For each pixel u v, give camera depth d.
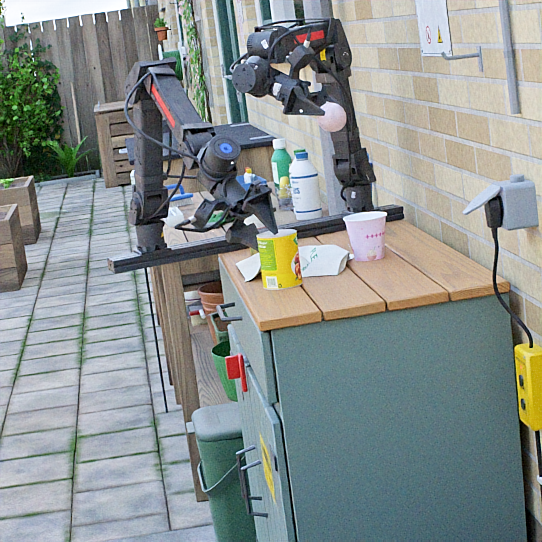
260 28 2.689
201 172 2.432
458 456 2.244
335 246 2.535
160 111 2.561
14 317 6.929
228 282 2.722
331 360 2.183
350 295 2.243
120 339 6.081
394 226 2.897
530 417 2.108
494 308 2.203
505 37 2.014
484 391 2.228
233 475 3.211
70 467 4.284
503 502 2.271
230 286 2.680
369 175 2.927
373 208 2.953
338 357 2.184
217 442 3.203
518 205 2.033
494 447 2.249
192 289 5.109
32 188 9.955
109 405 4.978
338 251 2.509
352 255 2.605
